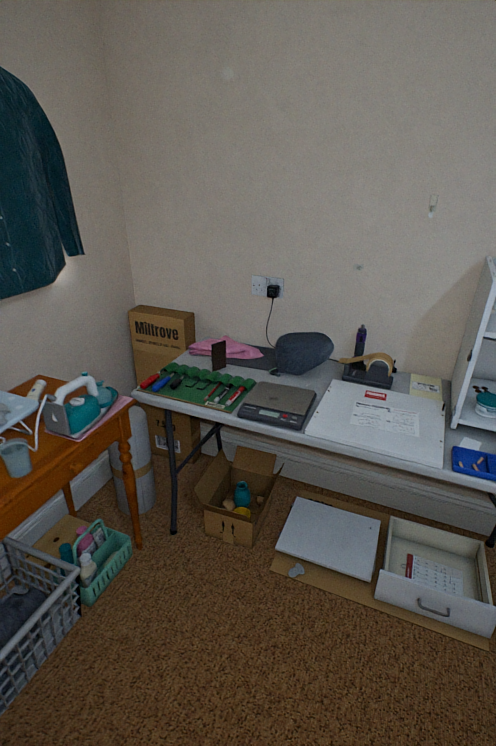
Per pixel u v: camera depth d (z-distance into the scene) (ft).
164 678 4.509
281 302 5.974
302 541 5.931
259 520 6.045
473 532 6.290
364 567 5.580
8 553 5.186
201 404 4.799
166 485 7.061
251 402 4.669
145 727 4.136
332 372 5.568
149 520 6.394
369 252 5.226
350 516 6.351
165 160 5.734
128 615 5.101
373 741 4.068
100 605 5.208
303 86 4.743
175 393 5.012
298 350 5.307
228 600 5.281
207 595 5.336
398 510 6.645
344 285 5.522
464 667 4.656
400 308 5.373
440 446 4.108
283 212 5.421
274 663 4.650
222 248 5.967
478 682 4.531
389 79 4.421
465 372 4.181
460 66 4.167
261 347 6.212
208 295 6.390
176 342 6.456
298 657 4.708
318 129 4.865
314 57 4.590
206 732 4.106
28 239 4.590
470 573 5.598
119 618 5.068
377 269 5.276
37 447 4.043
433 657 4.738
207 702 4.322
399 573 5.556
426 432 4.310
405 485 6.455
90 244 5.830
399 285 5.257
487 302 3.784
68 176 5.280
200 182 5.676
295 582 5.512
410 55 4.275
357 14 4.300
